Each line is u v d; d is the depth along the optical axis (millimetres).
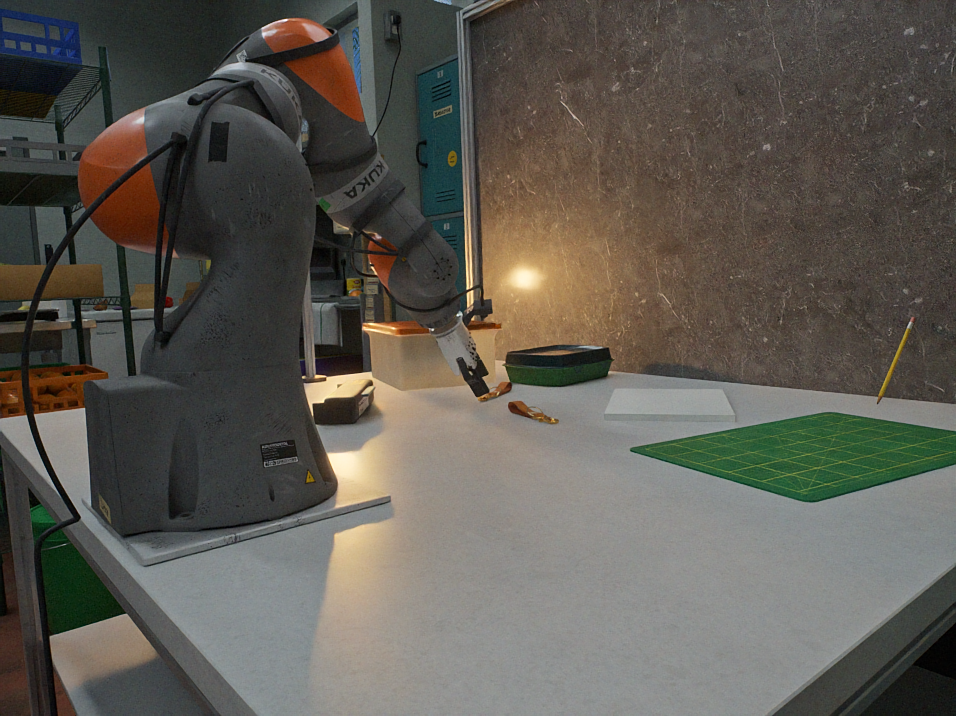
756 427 1130
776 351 1520
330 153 1152
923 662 1748
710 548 650
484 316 1404
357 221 1209
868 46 1325
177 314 758
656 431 1140
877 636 498
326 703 431
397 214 1223
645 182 1735
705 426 1164
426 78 2780
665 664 460
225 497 728
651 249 1740
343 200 1193
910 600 537
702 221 1626
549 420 1229
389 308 2795
